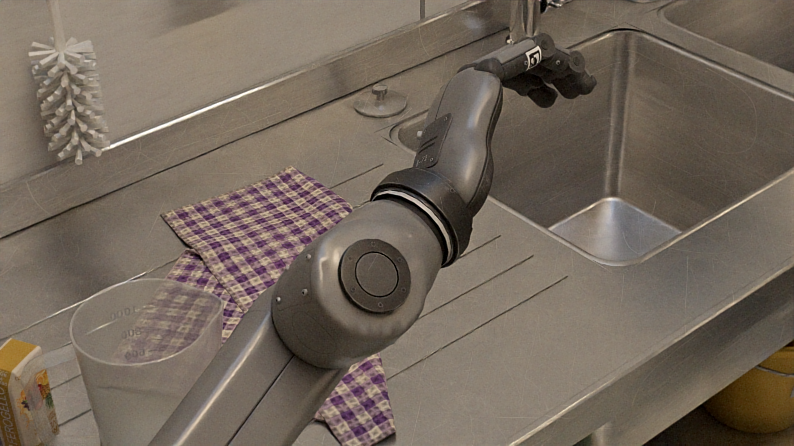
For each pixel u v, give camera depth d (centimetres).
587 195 198.9
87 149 140.7
